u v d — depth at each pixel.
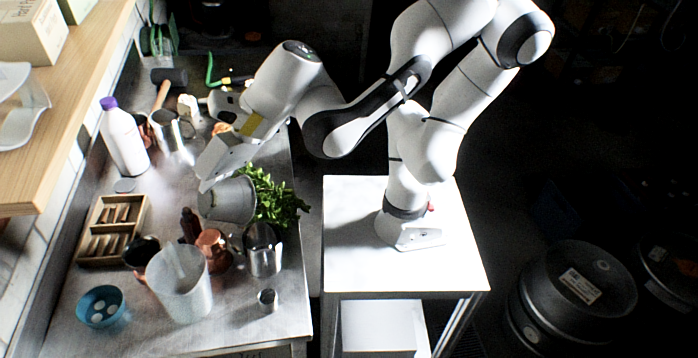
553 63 3.237
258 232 0.993
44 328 0.861
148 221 1.084
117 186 1.155
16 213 0.508
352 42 2.990
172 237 1.053
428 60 0.700
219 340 0.875
